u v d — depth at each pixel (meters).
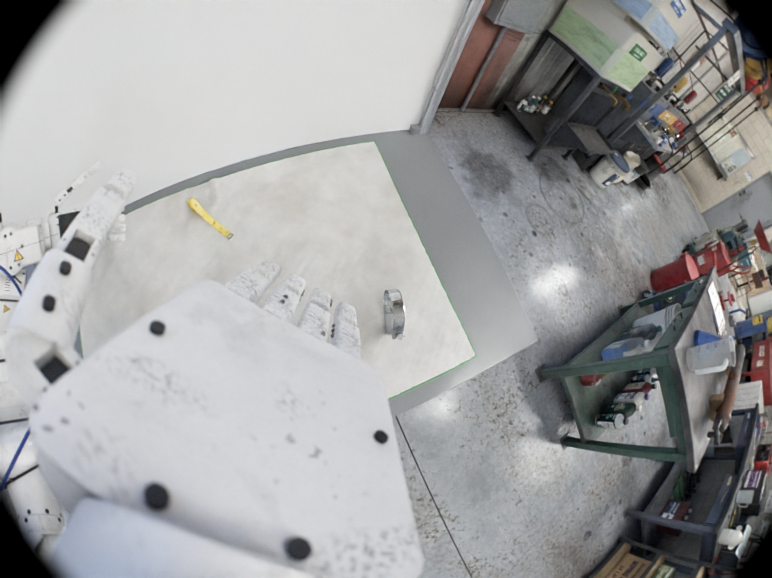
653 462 1.519
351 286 0.642
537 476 1.313
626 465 1.455
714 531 0.525
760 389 1.117
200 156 0.586
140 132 0.411
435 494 1.187
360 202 0.717
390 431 0.077
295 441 0.054
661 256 2.345
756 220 2.350
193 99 0.428
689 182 3.651
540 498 1.272
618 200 2.376
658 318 1.352
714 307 0.881
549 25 1.324
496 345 0.678
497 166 1.976
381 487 0.055
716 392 0.711
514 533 1.175
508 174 1.977
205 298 0.076
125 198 0.083
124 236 0.380
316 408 0.068
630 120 1.609
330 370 0.088
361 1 0.375
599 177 2.249
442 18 0.462
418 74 0.630
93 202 0.060
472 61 1.636
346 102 0.649
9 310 0.161
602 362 1.078
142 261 0.536
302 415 0.062
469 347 0.660
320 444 0.057
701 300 0.843
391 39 0.495
